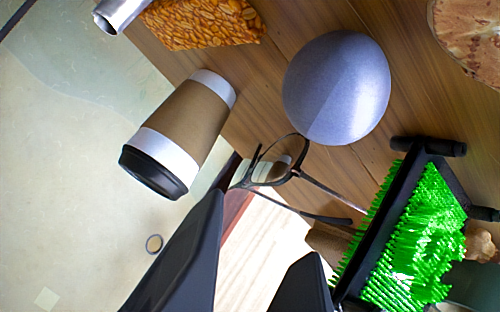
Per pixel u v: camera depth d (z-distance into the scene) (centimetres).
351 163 42.6
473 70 20.0
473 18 17.6
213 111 40.9
